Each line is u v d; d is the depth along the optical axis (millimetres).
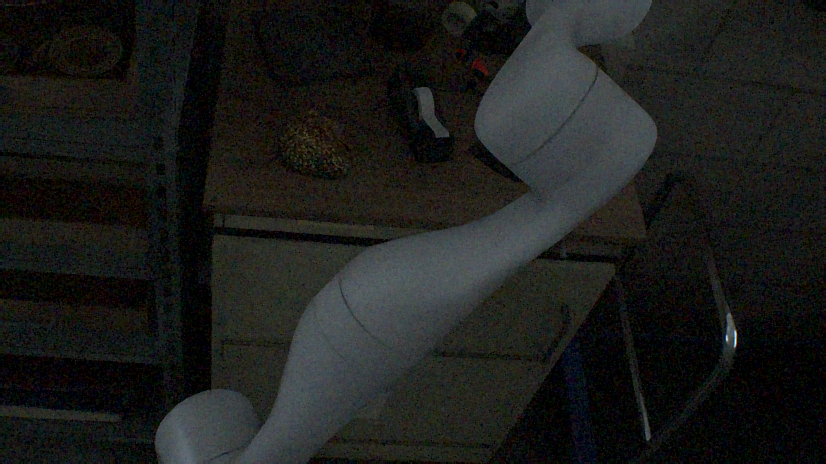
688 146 1834
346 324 651
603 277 1364
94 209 1354
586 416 2025
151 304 1576
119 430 1835
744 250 2156
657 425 2041
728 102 1731
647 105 1730
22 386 1684
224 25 1523
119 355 1546
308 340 671
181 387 1647
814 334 2509
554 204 603
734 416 2094
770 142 1832
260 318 1417
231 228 1251
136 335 1571
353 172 1248
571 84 563
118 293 1585
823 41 1604
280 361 1518
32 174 1372
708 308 2375
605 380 2089
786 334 2490
